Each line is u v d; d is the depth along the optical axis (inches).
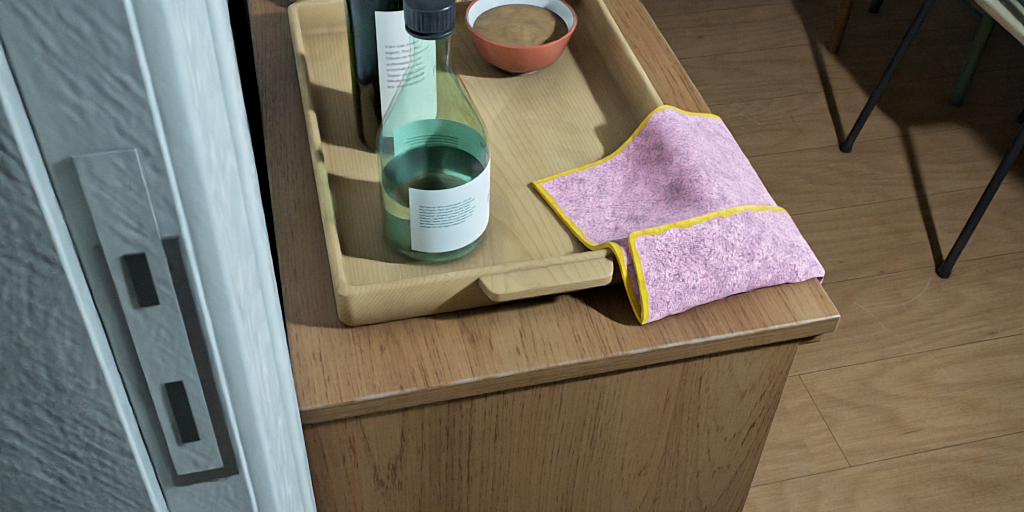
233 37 46.13
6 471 18.04
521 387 30.82
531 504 35.44
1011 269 78.30
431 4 27.63
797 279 32.73
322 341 30.48
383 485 32.53
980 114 92.70
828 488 63.64
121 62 13.93
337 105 38.52
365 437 30.63
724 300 32.25
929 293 76.15
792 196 83.60
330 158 36.26
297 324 30.93
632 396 32.53
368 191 35.06
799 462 64.96
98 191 15.19
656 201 34.27
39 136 14.39
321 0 41.30
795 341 32.66
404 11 27.91
